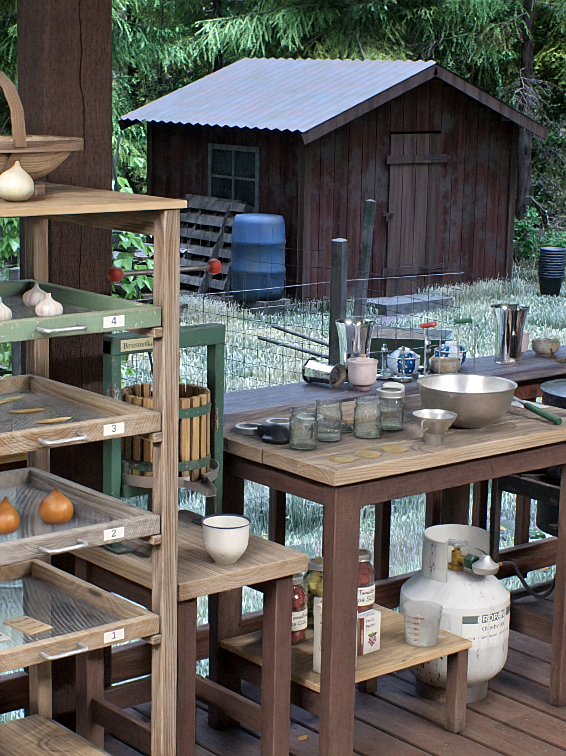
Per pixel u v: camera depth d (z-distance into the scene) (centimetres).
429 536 450.2
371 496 382.9
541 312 1772.7
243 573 361.6
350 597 383.1
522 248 2231.5
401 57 2383.6
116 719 382.6
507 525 931.9
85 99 383.0
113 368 366.2
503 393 410.0
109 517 349.6
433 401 412.3
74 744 371.6
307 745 414.1
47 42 374.5
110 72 386.3
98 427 324.4
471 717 434.0
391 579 493.3
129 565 364.7
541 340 529.0
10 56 2102.0
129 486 372.9
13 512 331.8
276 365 1410.0
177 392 335.3
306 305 1732.8
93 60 382.7
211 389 387.2
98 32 382.4
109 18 383.7
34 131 381.8
